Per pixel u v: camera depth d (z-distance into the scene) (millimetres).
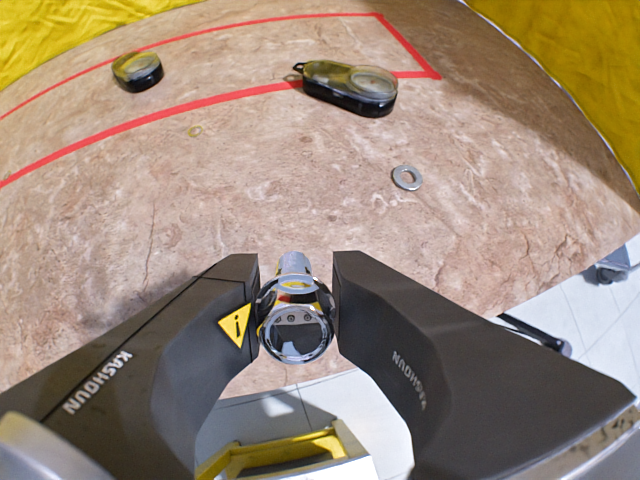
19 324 194
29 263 223
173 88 337
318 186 270
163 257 235
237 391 193
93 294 216
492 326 51
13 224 242
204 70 355
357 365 77
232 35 404
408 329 56
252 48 381
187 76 349
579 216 273
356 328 75
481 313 222
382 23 439
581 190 292
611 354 878
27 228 241
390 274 77
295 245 244
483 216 264
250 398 842
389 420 822
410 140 302
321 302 74
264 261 237
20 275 216
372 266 82
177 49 389
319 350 70
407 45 404
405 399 58
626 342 896
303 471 394
